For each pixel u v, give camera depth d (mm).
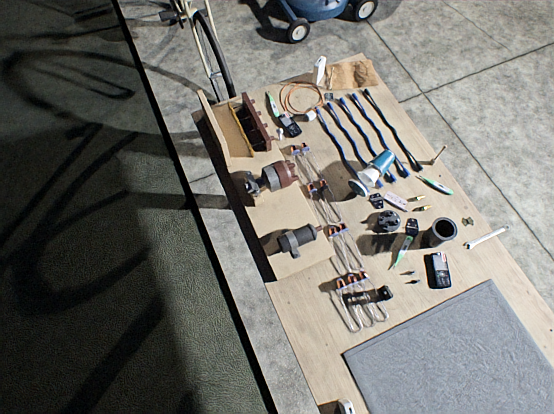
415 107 2343
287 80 1406
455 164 2167
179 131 2271
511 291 1069
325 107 1351
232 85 1761
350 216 1170
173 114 2325
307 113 1307
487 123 2290
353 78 1407
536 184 2110
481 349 999
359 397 956
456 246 1127
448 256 1114
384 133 1302
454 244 1130
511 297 1062
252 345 1753
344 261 1108
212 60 2516
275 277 1088
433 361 987
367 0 2504
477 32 2621
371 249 1124
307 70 2476
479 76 2450
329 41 2588
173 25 2659
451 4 2744
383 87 1390
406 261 1108
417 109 2337
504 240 1969
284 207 1163
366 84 1388
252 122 1288
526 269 1902
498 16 2689
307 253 1099
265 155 1243
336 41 2588
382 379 969
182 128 2280
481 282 1080
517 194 2083
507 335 1014
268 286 1077
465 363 985
